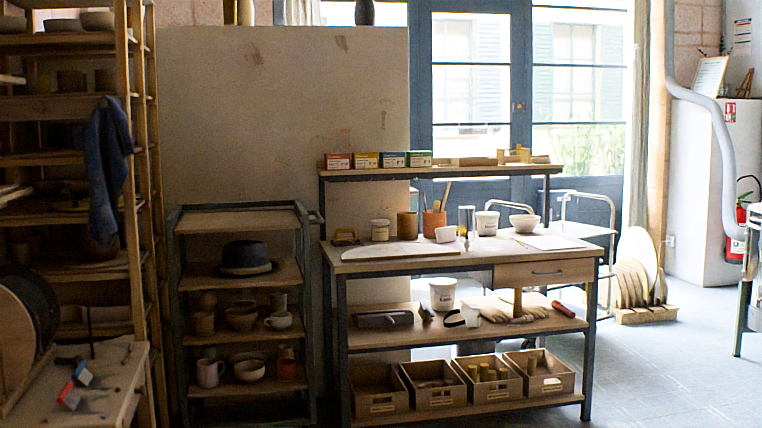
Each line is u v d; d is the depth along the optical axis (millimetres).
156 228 2821
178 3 4370
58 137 2532
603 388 3197
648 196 5556
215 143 2903
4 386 1590
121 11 2015
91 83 2755
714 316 4249
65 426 1516
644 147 5300
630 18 5150
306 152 2992
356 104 3006
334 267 2500
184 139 2873
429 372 3044
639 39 5132
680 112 5127
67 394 1634
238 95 2893
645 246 4276
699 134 4911
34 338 1626
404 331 2729
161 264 2848
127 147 1982
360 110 3014
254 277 2582
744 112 4813
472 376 2921
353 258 2557
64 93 2054
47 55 2587
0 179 2328
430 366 3040
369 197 3083
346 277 2544
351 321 2872
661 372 3362
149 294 2511
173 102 2839
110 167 1980
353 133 3023
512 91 5262
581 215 5576
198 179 2911
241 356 2888
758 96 4878
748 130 4844
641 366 3456
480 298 3192
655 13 5278
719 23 5235
